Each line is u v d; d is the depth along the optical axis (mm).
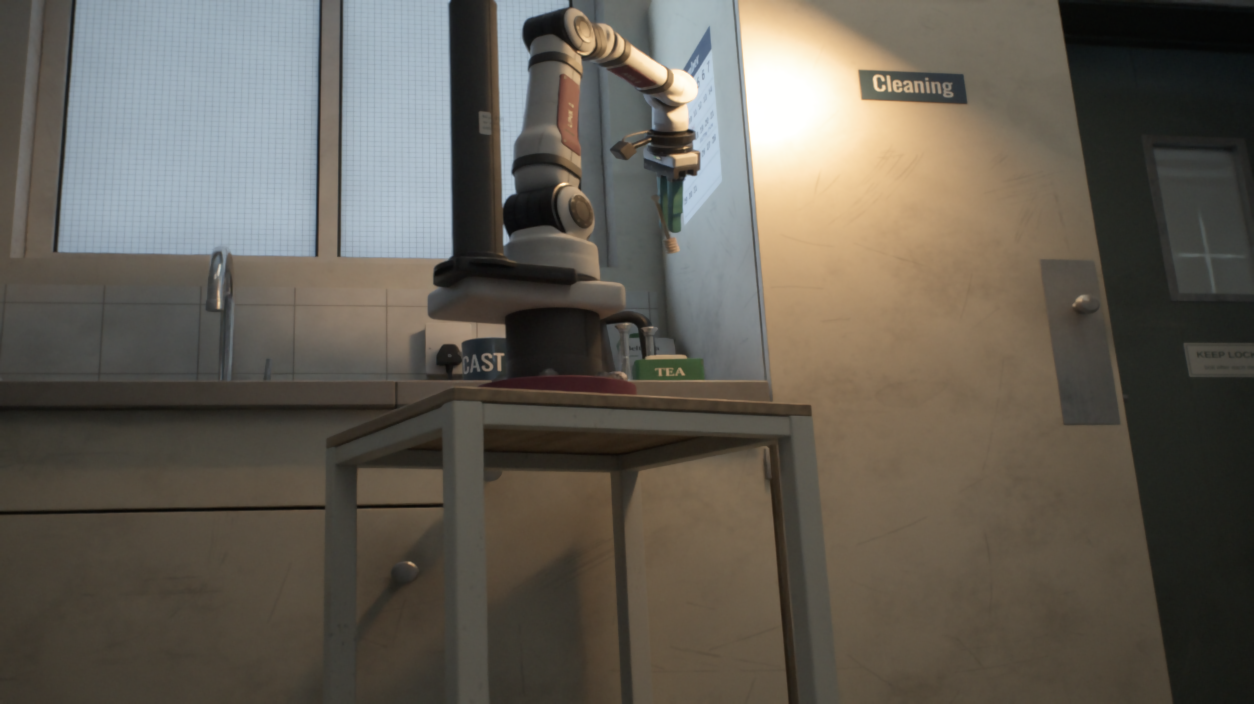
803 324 1776
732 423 1268
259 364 2181
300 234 2379
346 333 2222
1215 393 2692
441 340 2212
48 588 1503
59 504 1531
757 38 1893
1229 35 2885
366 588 1564
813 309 1785
